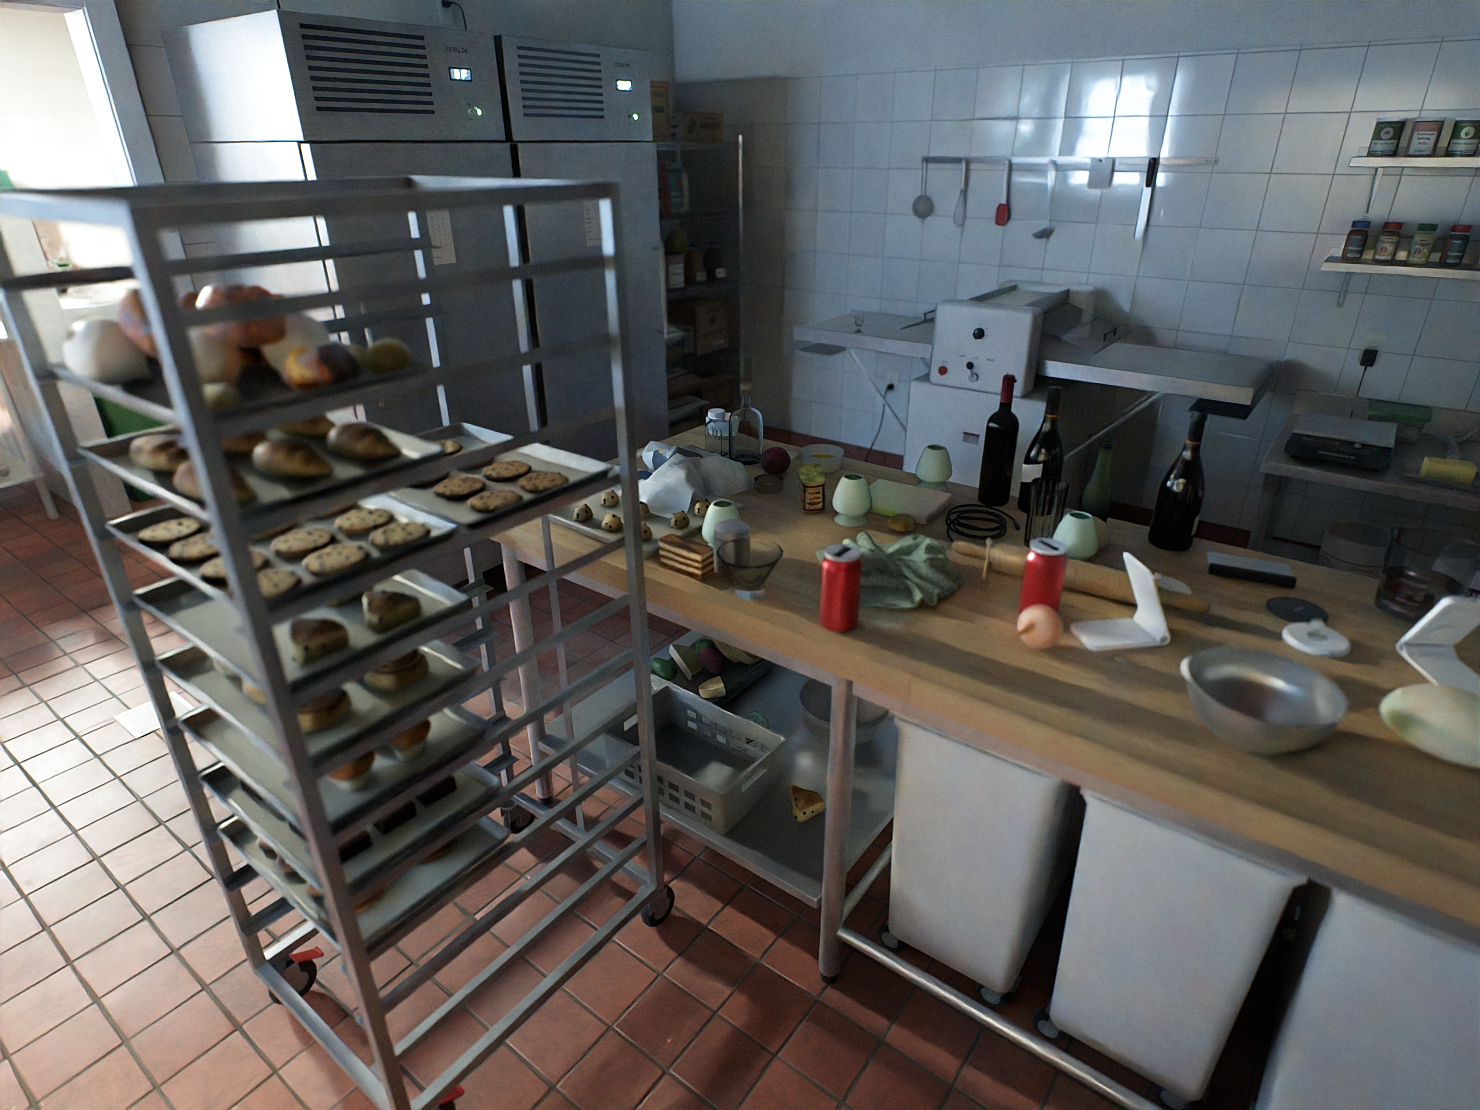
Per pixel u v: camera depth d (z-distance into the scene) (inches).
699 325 183.81
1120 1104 64.59
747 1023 70.65
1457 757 45.28
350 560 47.84
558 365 134.94
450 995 73.19
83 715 109.47
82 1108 64.63
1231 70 124.42
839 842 66.53
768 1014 71.38
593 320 138.42
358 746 48.22
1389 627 59.53
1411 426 125.01
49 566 148.43
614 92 130.86
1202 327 138.31
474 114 113.17
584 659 120.87
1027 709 51.08
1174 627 59.66
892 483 82.62
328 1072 67.07
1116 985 60.97
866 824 78.79
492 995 73.07
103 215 33.79
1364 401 127.37
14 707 111.04
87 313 179.37
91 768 100.06
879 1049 68.60
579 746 64.01
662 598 66.78
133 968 75.66
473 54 110.87
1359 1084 52.35
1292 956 68.93
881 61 154.37
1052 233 147.09
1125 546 71.67
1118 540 72.76
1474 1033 46.90
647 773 70.87
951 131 151.28
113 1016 71.49
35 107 332.99
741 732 85.72
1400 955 47.84
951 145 152.13
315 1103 64.91
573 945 77.61
